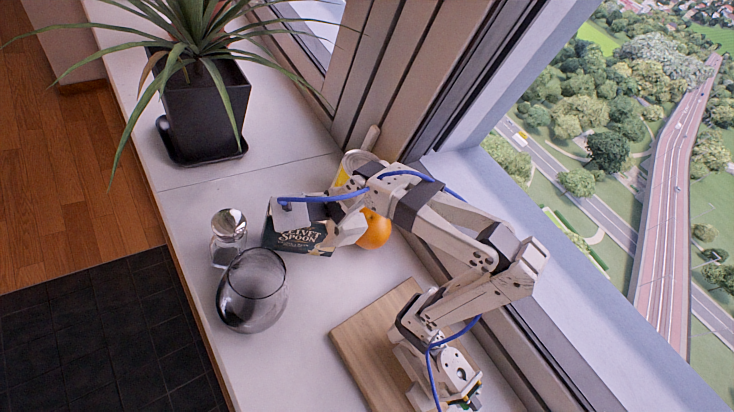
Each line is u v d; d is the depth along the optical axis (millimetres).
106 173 1162
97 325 891
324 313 436
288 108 668
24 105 1211
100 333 883
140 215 1114
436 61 412
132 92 551
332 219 344
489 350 481
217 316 389
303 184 560
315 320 427
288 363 385
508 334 445
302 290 445
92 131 1244
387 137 529
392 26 459
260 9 758
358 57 528
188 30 382
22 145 1118
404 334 363
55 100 1270
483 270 249
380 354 415
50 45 1162
